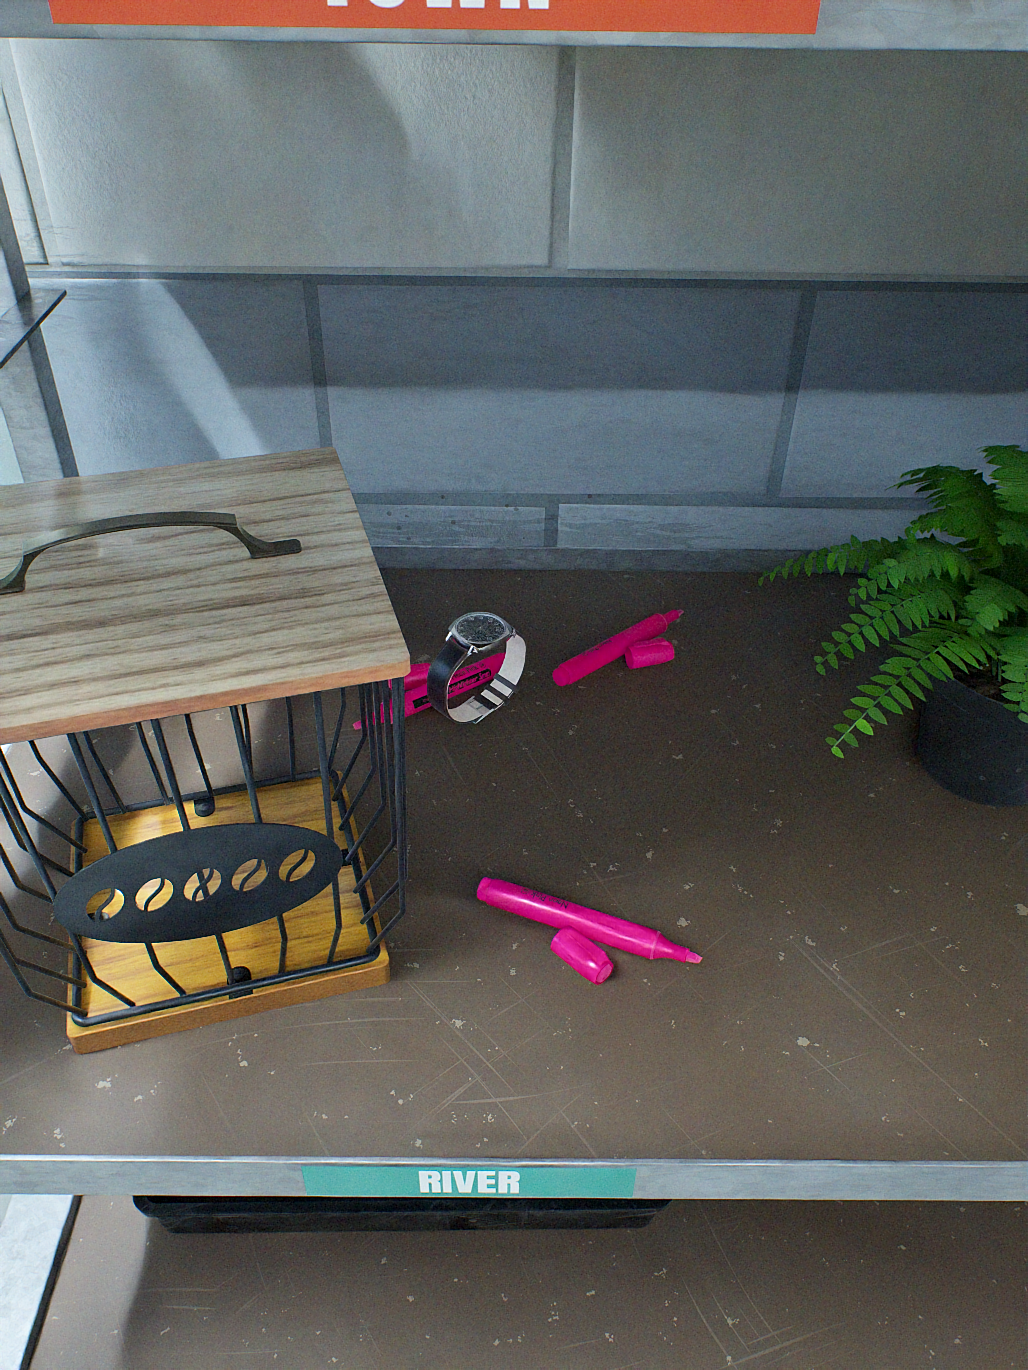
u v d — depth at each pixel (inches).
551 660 34.21
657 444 38.41
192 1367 31.58
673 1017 24.33
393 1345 32.09
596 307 35.43
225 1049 23.58
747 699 32.86
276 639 18.88
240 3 9.10
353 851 26.37
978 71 31.19
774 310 35.49
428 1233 34.58
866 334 35.98
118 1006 23.59
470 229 33.93
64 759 30.50
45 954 25.43
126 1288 33.21
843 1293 33.35
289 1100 22.69
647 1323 32.63
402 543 40.93
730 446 38.46
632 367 36.68
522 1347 32.09
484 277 34.87
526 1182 21.26
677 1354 32.00
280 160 32.69
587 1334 32.38
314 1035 23.87
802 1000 24.71
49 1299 32.95
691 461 38.82
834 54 30.93
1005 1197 21.66
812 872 27.64
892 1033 24.08
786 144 32.38
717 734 31.63
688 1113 22.57
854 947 25.86
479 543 40.93
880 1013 24.47
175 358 36.47
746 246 34.19
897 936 26.12
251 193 33.27
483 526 40.48
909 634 35.49
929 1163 20.94
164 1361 31.69
